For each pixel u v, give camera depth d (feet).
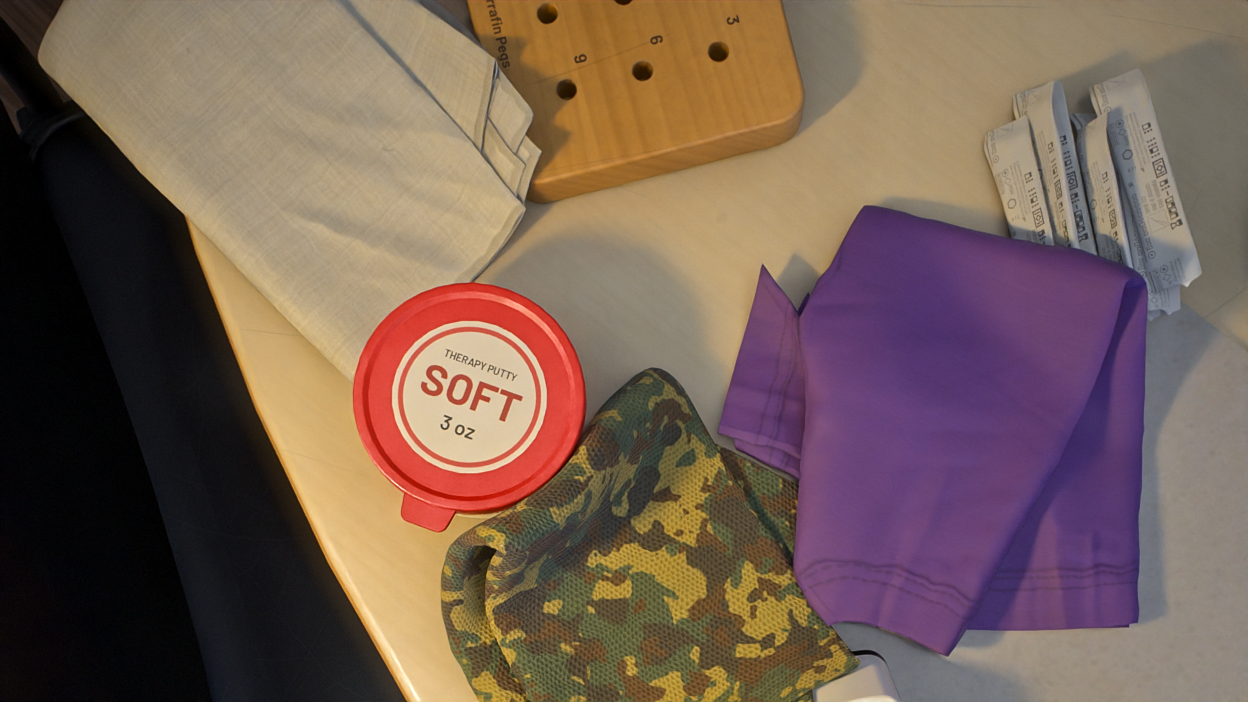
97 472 2.493
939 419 2.043
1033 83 2.171
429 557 2.110
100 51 2.157
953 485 2.043
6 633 2.040
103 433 2.572
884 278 2.079
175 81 2.141
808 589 2.054
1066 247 2.041
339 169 2.131
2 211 2.510
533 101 2.089
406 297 2.123
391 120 2.136
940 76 2.172
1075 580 2.064
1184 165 2.159
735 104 2.089
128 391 3.077
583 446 1.968
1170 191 2.056
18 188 2.605
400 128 2.134
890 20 2.179
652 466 2.079
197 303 3.047
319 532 2.119
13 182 2.594
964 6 2.181
